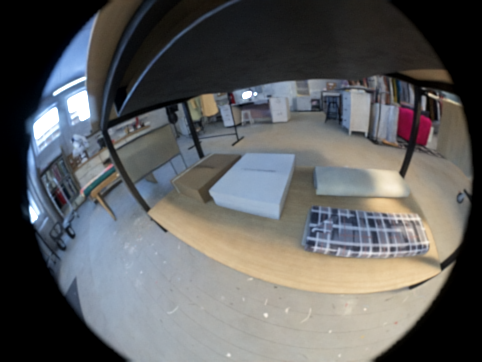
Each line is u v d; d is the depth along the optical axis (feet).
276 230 1.472
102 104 0.607
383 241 0.750
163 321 0.814
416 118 0.819
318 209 1.413
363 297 0.772
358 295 0.842
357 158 3.784
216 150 7.196
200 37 0.271
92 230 2.520
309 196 1.838
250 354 0.503
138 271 1.587
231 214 1.842
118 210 3.658
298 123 9.823
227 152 6.508
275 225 1.539
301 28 0.264
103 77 0.328
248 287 1.456
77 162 3.571
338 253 0.922
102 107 0.643
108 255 1.737
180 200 2.351
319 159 4.234
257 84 1.858
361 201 1.454
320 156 4.408
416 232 0.540
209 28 0.231
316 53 0.523
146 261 1.843
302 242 1.161
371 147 4.291
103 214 3.510
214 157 3.095
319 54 0.533
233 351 0.549
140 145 2.506
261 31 0.303
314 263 1.005
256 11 0.175
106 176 2.892
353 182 1.538
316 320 0.794
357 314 0.598
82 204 5.234
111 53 0.203
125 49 0.207
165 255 2.022
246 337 0.758
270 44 0.433
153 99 0.851
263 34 0.329
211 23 0.205
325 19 0.170
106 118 0.841
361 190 1.426
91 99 0.410
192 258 1.977
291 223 1.511
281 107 10.099
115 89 0.476
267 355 0.468
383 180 1.358
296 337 0.651
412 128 0.996
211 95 7.040
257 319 0.999
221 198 1.894
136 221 3.003
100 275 1.085
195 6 0.215
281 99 9.686
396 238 0.679
